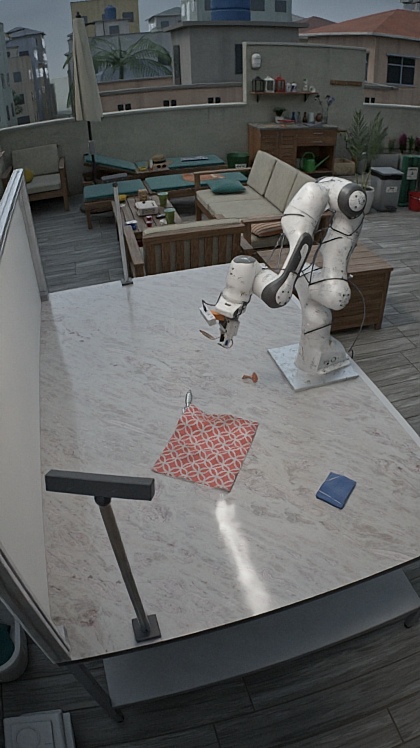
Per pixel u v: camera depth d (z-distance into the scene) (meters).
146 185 5.444
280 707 1.439
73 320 2.196
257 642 1.442
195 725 1.396
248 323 2.125
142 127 6.179
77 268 4.362
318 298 1.606
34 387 1.677
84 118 5.052
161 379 1.818
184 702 1.465
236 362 1.892
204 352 1.953
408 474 1.399
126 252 3.693
